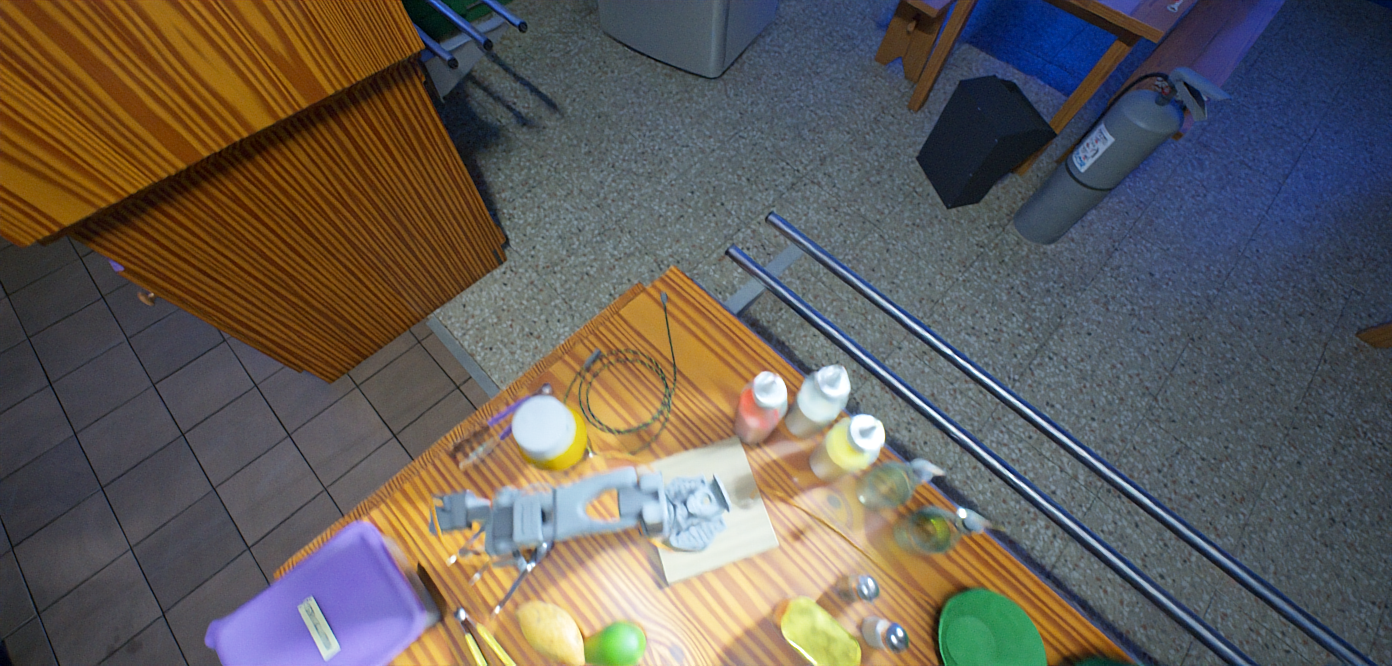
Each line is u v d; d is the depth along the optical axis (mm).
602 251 2072
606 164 2285
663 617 708
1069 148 2283
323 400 1763
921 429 1770
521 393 849
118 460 1655
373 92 1256
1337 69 2720
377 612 626
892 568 743
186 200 1122
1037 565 1583
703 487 701
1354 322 2011
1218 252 2149
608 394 852
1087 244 2150
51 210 935
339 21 1075
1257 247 2166
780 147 2359
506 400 886
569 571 731
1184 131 1824
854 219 2179
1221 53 2031
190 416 1727
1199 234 2190
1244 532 1642
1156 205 2257
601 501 775
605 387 857
